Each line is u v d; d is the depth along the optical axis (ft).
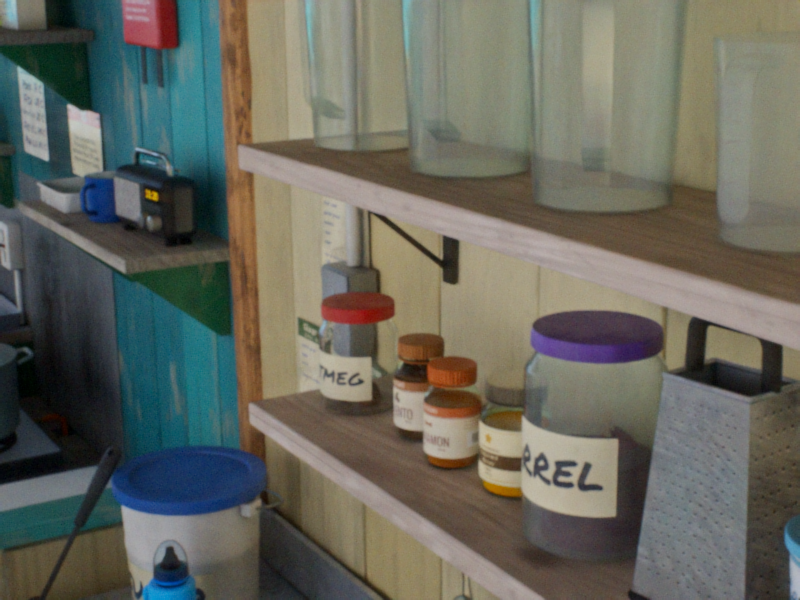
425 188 3.919
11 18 9.119
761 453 3.211
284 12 6.061
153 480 6.180
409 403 4.624
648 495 3.444
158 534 5.986
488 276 4.909
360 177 4.119
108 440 9.993
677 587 3.400
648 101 4.010
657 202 3.666
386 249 5.546
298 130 6.083
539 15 4.424
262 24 6.266
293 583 6.677
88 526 6.566
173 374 8.574
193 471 6.280
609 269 3.097
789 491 3.301
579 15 4.234
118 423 9.714
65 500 6.684
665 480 3.393
